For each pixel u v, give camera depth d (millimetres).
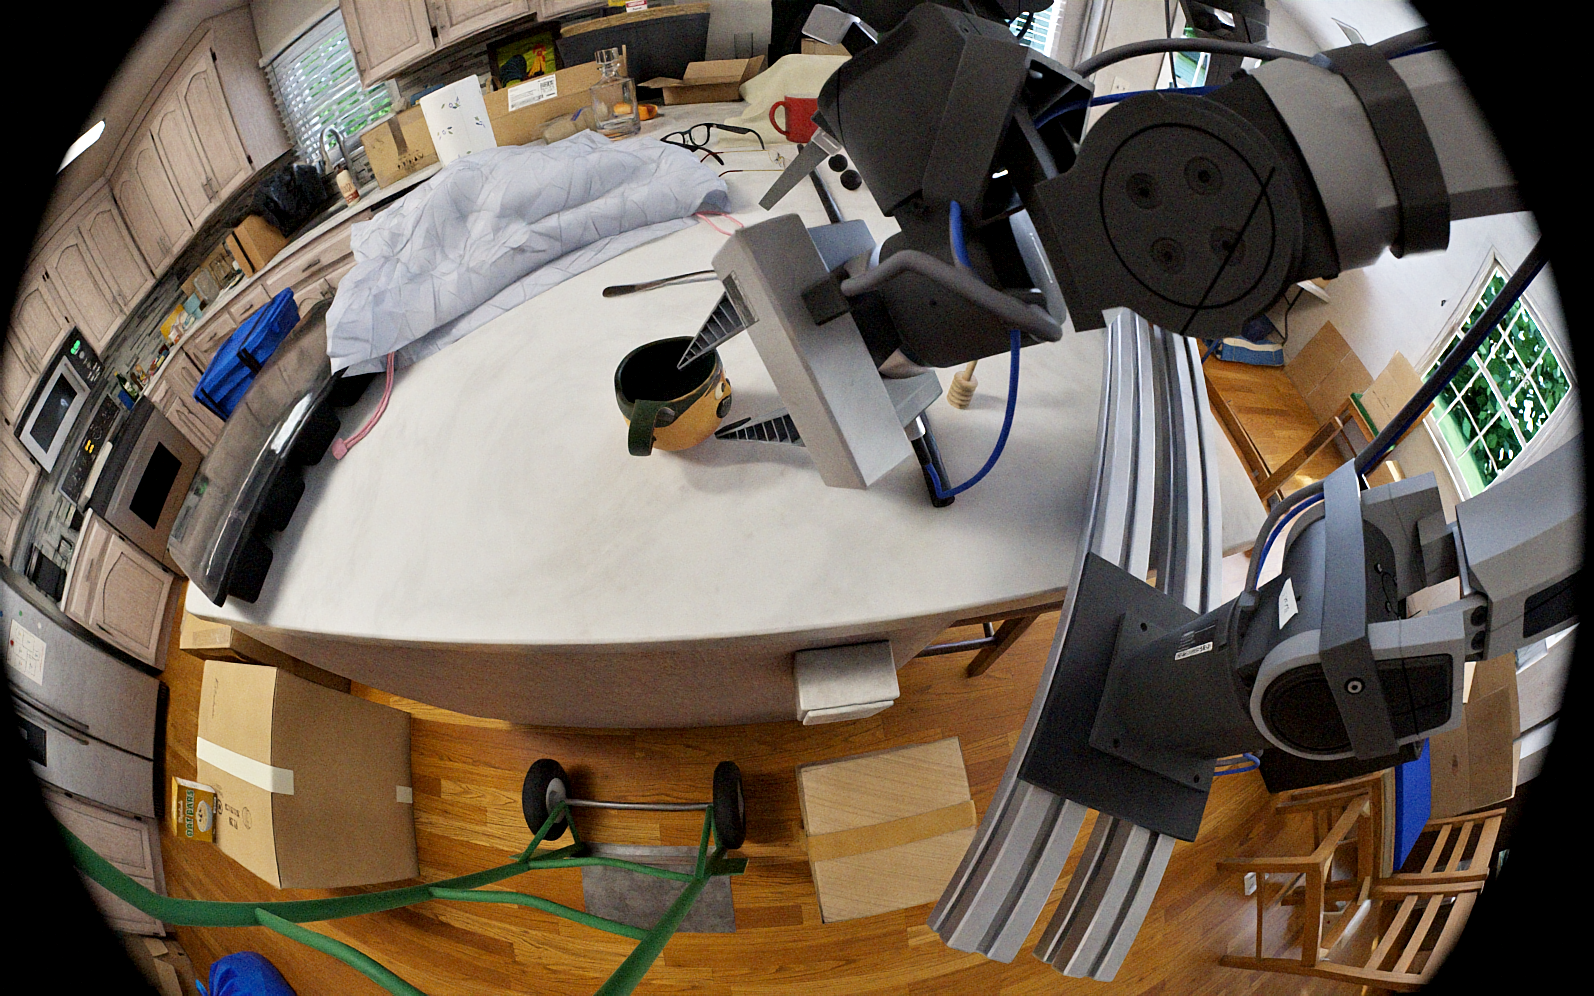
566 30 835
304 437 299
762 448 328
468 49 973
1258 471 1404
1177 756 164
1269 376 1915
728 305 238
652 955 309
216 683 469
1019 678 1087
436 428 345
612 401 354
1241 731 110
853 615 266
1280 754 744
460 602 263
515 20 920
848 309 116
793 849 882
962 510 302
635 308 421
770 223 122
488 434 339
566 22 1029
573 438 334
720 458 324
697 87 980
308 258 1076
